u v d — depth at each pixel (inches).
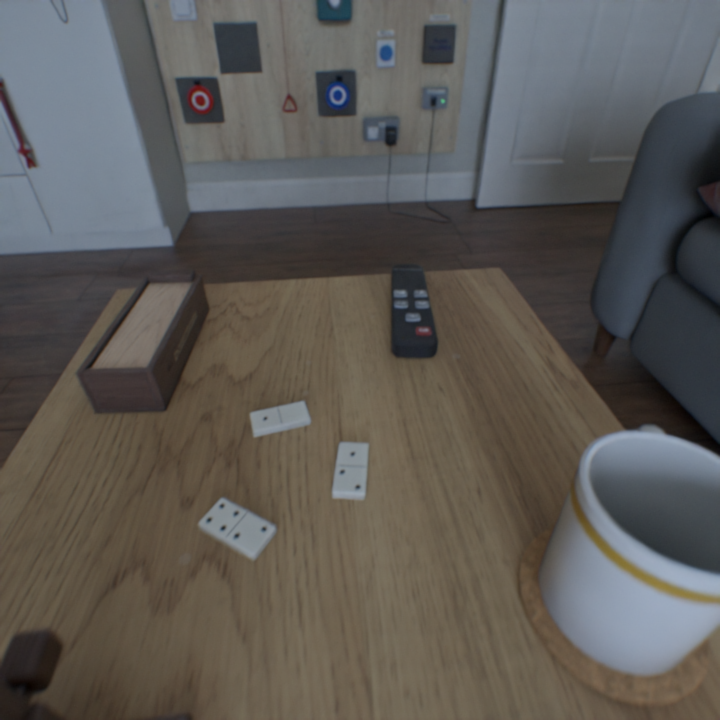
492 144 75.66
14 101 55.82
